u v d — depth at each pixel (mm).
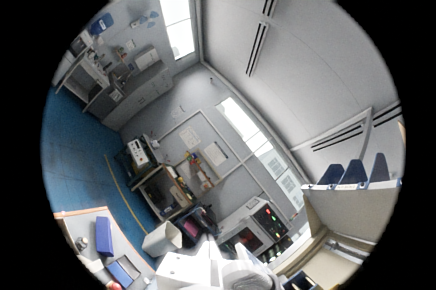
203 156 2645
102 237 248
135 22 1154
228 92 3079
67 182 637
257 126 2961
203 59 3281
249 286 58
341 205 278
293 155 2806
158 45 2000
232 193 2578
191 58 2976
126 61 1776
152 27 1515
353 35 441
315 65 1128
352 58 635
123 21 996
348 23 386
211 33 2203
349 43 548
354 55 590
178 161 2668
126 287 163
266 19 1128
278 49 1414
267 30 1279
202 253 172
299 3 616
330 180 444
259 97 2621
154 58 2108
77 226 188
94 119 1763
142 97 2459
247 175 2671
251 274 63
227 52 2356
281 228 1729
